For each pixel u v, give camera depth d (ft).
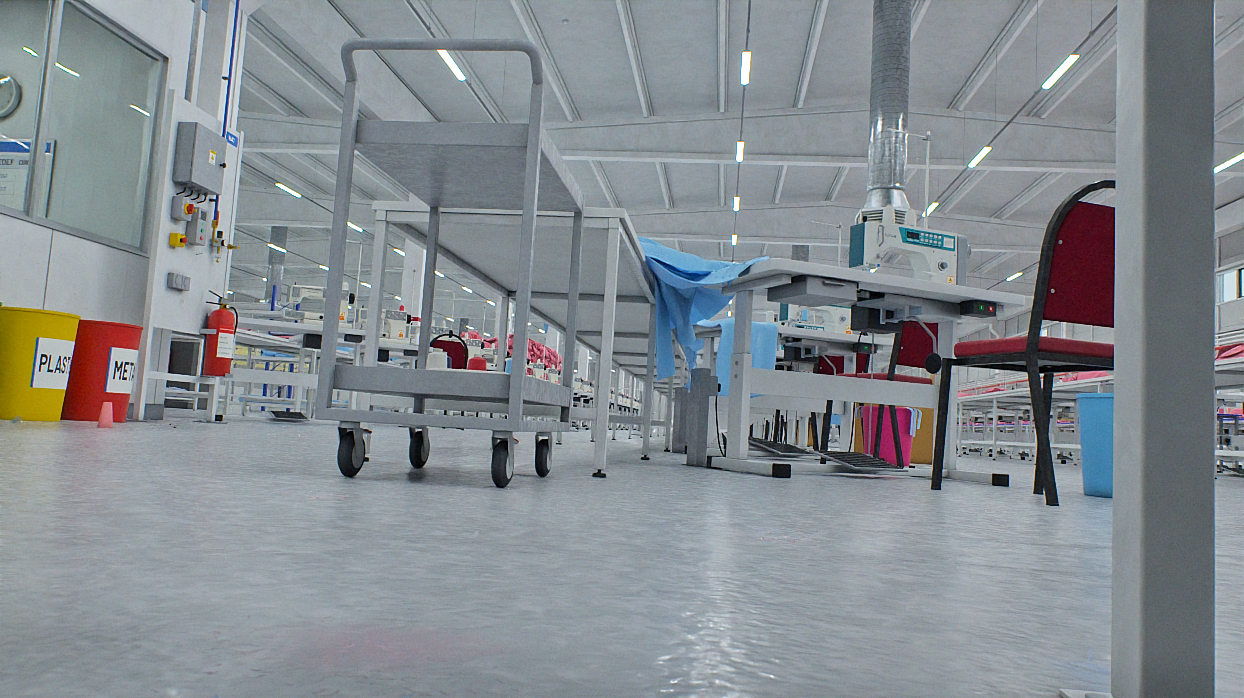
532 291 13.269
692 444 11.827
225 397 24.140
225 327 18.253
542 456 7.476
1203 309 1.663
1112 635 1.734
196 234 17.541
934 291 10.947
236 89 43.514
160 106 18.169
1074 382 26.441
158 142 18.094
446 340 28.400
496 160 6.568
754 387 11.207
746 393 10.908
